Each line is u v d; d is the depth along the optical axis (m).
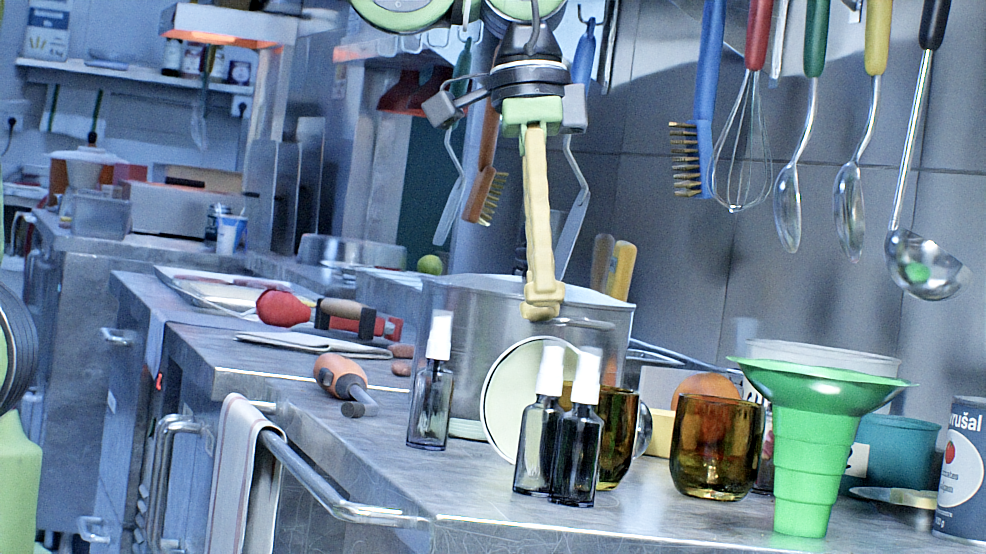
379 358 3.296
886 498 2.249
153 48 11.179
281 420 2.612
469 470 2.127
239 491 2.437
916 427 2.298
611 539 1.840
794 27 3.046
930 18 2.038
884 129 2.709
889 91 2.708
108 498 4.407
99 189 7.626
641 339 3.536
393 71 6.107
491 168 3.577
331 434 2.294
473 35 4.671
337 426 2.347
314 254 5.690
